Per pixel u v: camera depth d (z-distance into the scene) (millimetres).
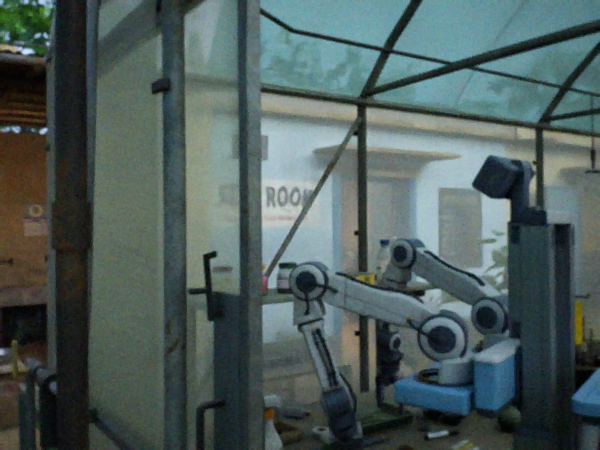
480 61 2112
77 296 1130
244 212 1031
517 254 1427
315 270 1409
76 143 1133
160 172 1355
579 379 2298
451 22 2589
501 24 2709
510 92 3108
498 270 3191
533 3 2664
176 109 1116
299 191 2497
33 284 8151
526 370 1321
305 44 2362
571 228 1458
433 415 2166
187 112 1233
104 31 1419
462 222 3041
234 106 1066
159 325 1364
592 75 3300
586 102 3470
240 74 1042
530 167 1449
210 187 1146
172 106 1114
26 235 8108
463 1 2513
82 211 1132
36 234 8178
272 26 2241
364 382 2630
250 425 1021
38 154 8209
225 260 1096
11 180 8017
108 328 1381
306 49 2380
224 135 1098
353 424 1447
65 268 1124
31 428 1820
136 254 1229
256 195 1033
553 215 1346
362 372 2633
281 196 2446
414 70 2714
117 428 1310
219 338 1105
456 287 1711
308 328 1420
